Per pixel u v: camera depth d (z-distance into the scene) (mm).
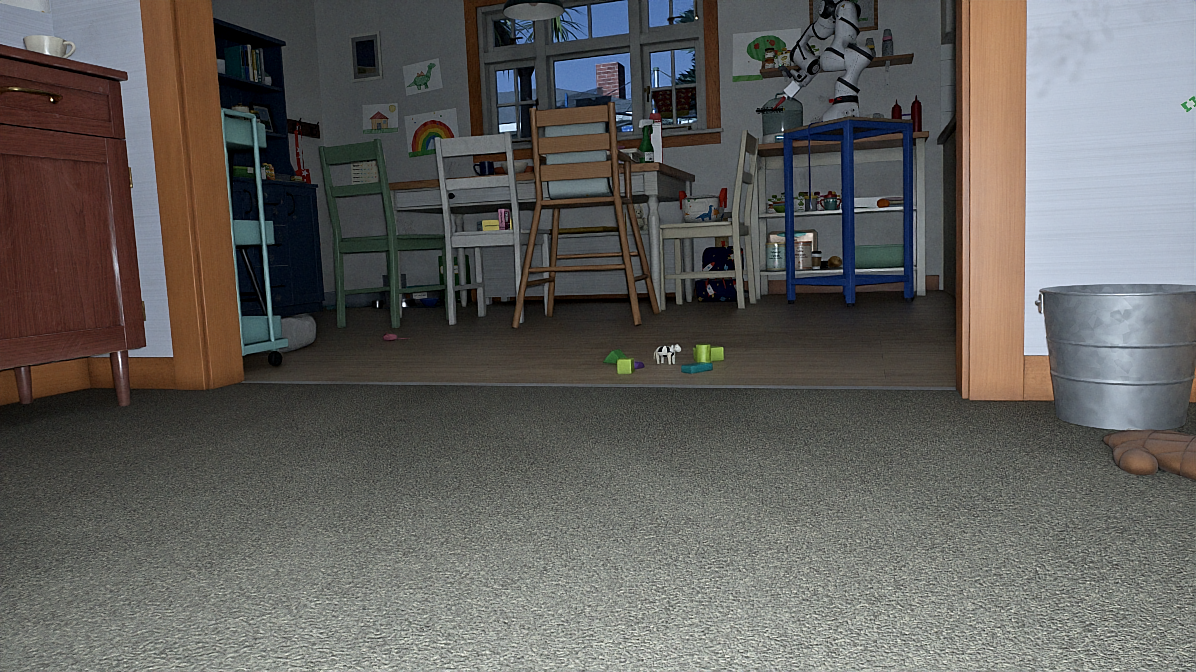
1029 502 1025
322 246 6212
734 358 2430
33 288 1797
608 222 5628
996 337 1638
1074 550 865
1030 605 742
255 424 1747
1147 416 1352
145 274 2304
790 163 4344
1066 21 1554
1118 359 1348
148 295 2309
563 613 771
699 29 5294
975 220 1626
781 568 854
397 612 789
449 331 3700
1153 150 1535
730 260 4952
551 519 1044
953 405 1627
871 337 2792
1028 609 735
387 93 6029
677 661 672
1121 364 1347
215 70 2293
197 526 1075
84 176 1918
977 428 1426
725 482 1172
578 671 663
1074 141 1573
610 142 3506
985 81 1592
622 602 790
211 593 853
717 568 862
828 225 5190
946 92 4890
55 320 1846
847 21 4186
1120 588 768
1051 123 1581
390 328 3997
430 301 5566
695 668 660
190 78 2207
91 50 2274
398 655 703
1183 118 1514
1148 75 1523
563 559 907
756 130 5259
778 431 1472
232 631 762
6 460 1505
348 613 791
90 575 916
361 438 1565
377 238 4075
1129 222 1560
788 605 767
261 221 2622
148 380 2329
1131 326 1328
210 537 1030
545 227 5771
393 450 1456
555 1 4536
